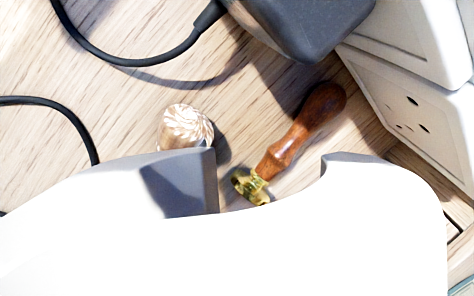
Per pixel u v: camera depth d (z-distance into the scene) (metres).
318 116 0.157
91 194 0.053
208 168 0.108
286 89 0.166
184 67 0.144
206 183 0.104
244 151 0.182
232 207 0.207
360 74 0.144
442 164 0.132
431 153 0.137
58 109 0.134
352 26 0.068
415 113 0.116
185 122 0.136
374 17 0.083
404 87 0.103
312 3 0.062
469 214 0.150
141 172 0.070
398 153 0.211
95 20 0.120
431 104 0.095
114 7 0.120
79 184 0.058
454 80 0.069
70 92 0.135
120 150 0.160
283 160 0.165
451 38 0.061
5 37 0.111
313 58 0.070
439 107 0.088
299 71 0.162
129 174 0.064
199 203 0.098
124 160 0.078
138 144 0.161
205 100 0.157
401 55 0.085
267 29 0.068
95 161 0.156
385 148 0.216
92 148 0.151
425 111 0.105
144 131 0.157
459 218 0.154
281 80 0.162
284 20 0.063
